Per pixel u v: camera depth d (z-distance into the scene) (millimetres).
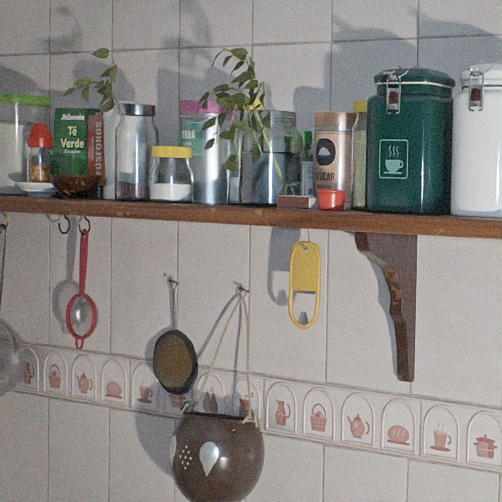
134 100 1867
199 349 1820
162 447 1868
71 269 1955
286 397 1737
